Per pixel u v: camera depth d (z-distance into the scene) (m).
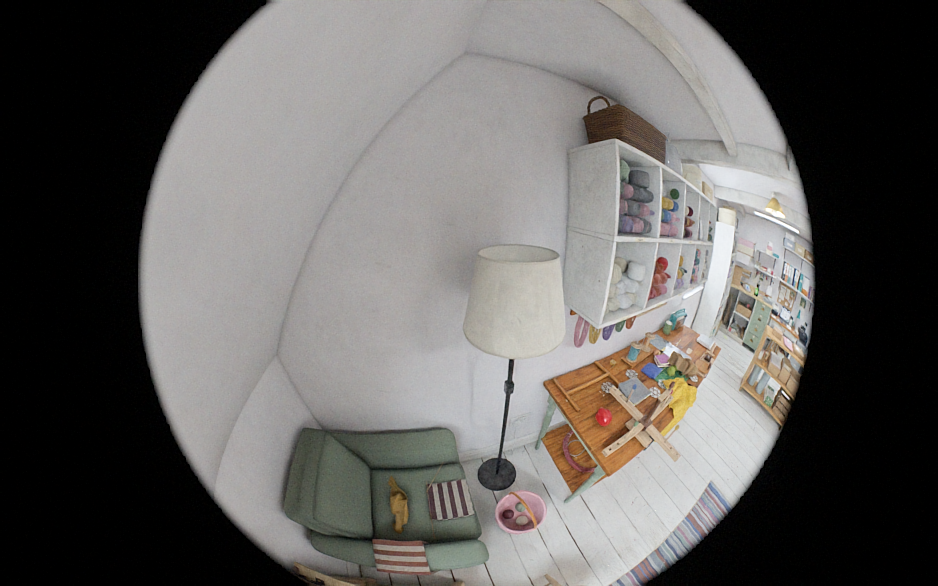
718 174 0.896
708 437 0.665
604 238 0.632
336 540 0.229
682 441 0.830
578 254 0.781
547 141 0.703
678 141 0.790
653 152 0.577
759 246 1.140
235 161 0.115
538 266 0.497
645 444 0.540
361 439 0.805
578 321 0.961
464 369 0.928
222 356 0.206
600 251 0.659
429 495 0.668
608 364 1.128
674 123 0.621
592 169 0.622
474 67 0.542
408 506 0.599
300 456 0.460
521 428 1.237
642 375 0.966
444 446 0.852
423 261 0.734
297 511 0.213
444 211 0.700
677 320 1.273
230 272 0.204
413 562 0.244
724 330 1.862
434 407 0.966
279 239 0.367
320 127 0.269
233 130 0.079
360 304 0.718
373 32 0.157
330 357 0.745
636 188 0.614
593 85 0.616
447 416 1.012
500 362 0.969
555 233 0.833
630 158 0.598
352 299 0.705
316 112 0.225
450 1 0.179
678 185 0.685
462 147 0.644
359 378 0.810
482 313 0.555
